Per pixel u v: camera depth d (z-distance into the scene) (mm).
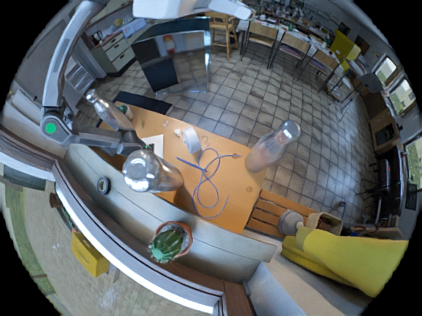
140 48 868
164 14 59
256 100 1565
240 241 318
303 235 317
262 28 1076
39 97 554
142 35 881
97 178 371
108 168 380
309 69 1857
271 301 146
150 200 353
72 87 1370
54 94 89
